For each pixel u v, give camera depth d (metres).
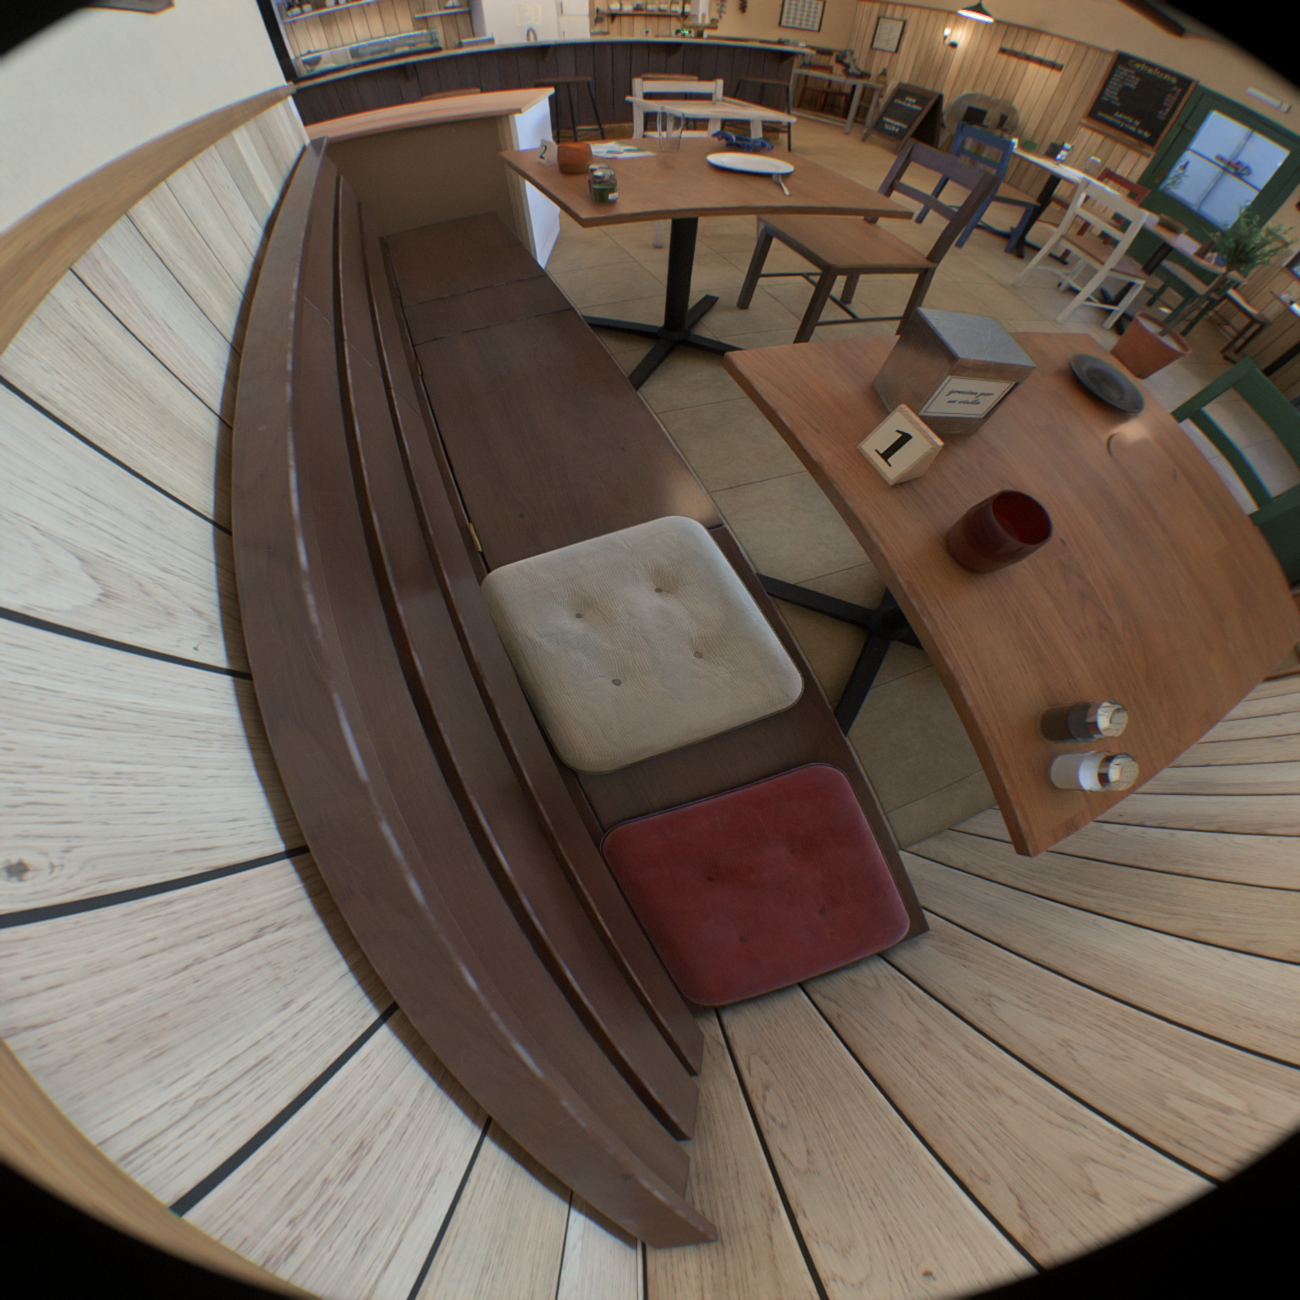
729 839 0.603
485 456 0.839
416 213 1.313
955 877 0.752
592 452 0.840
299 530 0.277
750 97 2.066
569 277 1.657
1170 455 0.516
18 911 0.066
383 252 1.117
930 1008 0.397
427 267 1.068
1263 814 0.378
